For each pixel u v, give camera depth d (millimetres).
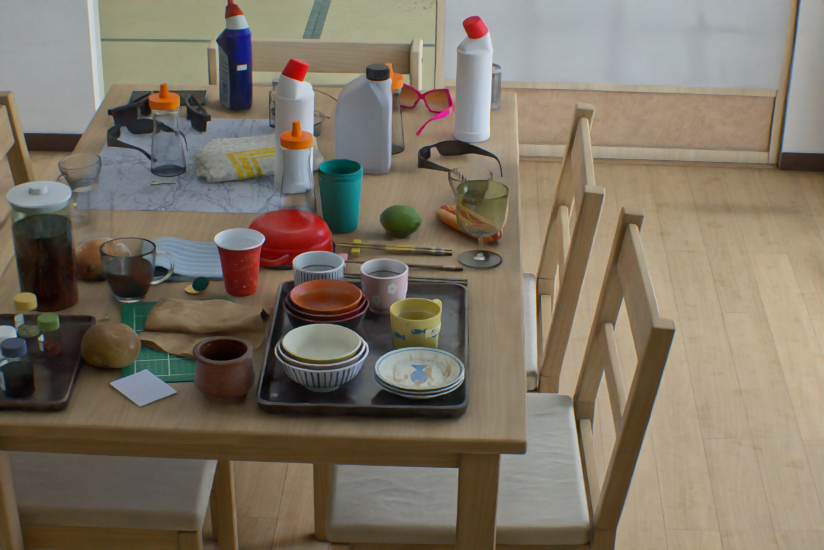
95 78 5022
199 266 2875
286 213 2945
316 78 5694
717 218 4734
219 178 3199
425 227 3041
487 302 2785
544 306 3427
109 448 2513
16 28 4912
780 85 4940
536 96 5009
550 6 4840
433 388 2459
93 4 4937
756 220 4725
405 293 2724
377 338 2660
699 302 4276
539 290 3470
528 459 2847
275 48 3727
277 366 2577
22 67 4980
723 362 4001
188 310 2702
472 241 2991
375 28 6177
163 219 3060
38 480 2766
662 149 5071
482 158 3329
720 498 3486
